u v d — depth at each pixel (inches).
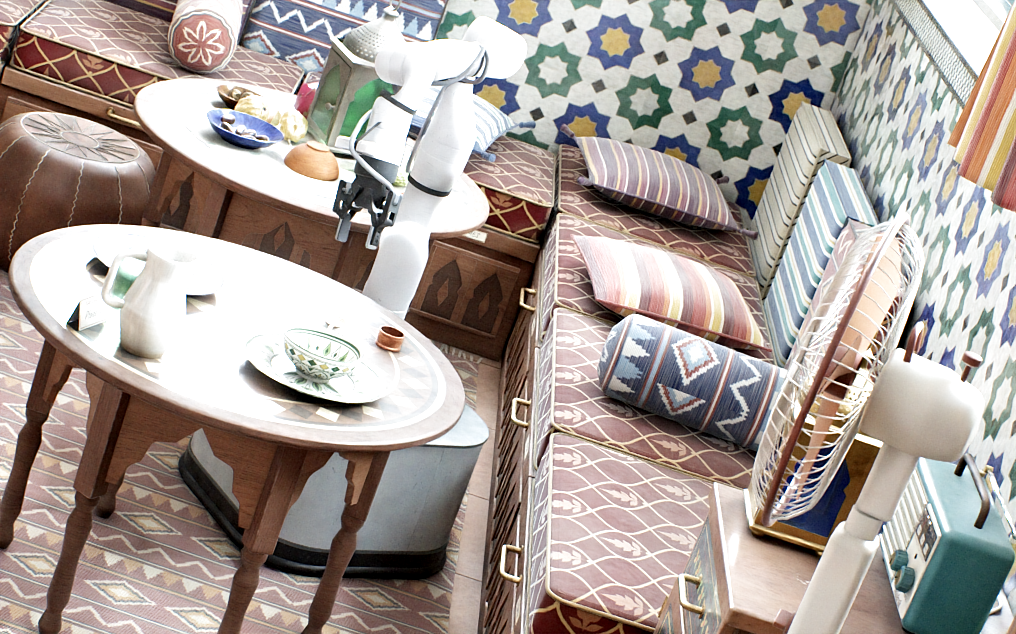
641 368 172.32
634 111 243.59
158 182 194.06
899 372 107.38
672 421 176.06
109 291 139.53
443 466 171.34
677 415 173.95
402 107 154.79
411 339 159.84
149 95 192.25
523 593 150.04
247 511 144.64
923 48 208.03
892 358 107.89
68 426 178.48
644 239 221.38
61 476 170.10
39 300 143.32
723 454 172.94
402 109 154.84
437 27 236.80
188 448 177.12
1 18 216.21
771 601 124.13
